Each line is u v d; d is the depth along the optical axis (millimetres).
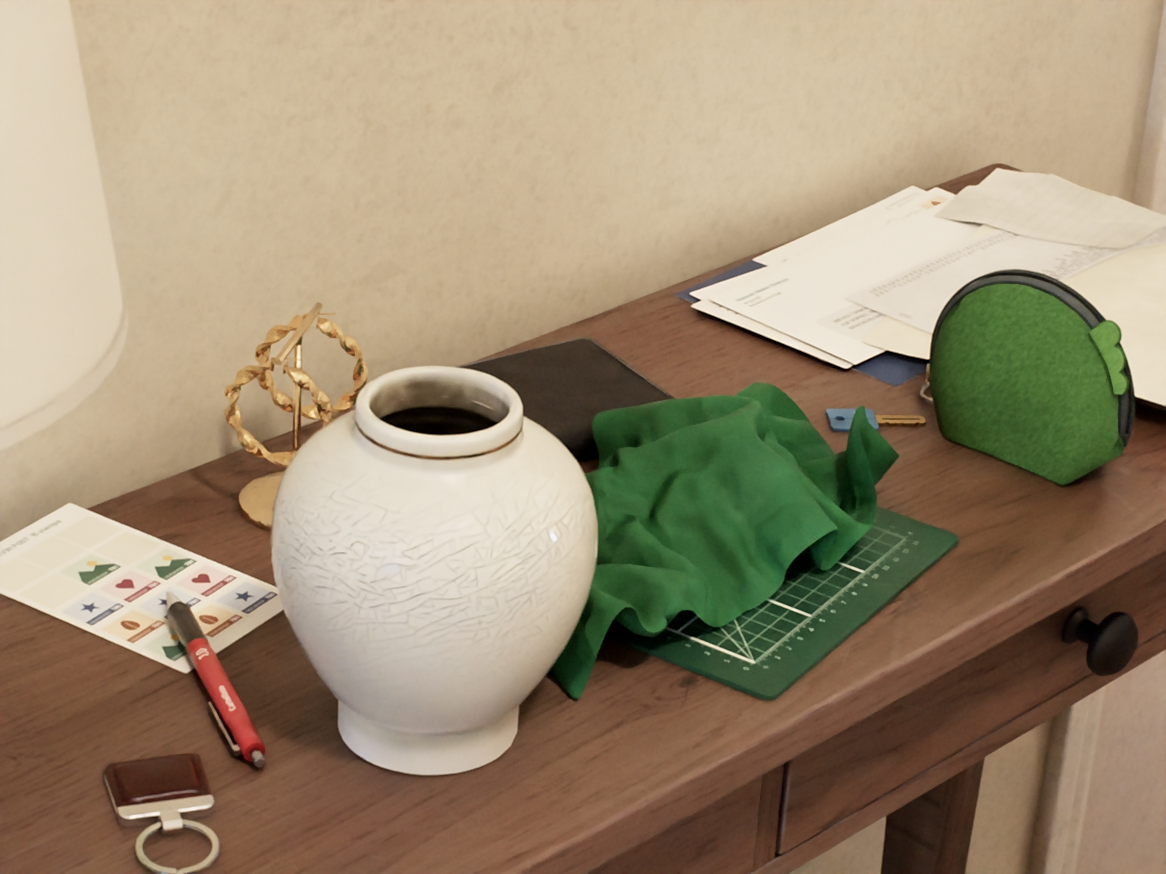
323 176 1425
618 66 1553
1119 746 2295
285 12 1367
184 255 1378
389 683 1139
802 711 1243
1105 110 1923
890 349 1549
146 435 1404
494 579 1115
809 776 1336
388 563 1110
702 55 1600
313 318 1349
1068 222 1715
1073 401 1416
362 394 1146
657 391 1465
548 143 1535
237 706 1202
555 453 1158
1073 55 1870
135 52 1310
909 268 1644
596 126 1558
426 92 1455
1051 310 1416
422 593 1111
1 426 952
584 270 1596
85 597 1291
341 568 1117
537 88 1513
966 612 1323
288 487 1148
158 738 1197
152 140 1337
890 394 1516
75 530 1343
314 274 1446
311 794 1168
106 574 1309
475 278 1534
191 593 1299
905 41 1732
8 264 942
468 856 1137
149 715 1212
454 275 1521
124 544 1334
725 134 1641
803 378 1527
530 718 1226
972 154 1828
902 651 1290
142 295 1368
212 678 1221
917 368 1543
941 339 1463
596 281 1607
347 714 1192
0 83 925
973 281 1448
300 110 1397
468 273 1528
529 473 1136
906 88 1750
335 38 1396
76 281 979
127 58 1308
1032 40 1829
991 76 1811
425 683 1136
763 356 1547
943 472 1442
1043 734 2190
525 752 1203
